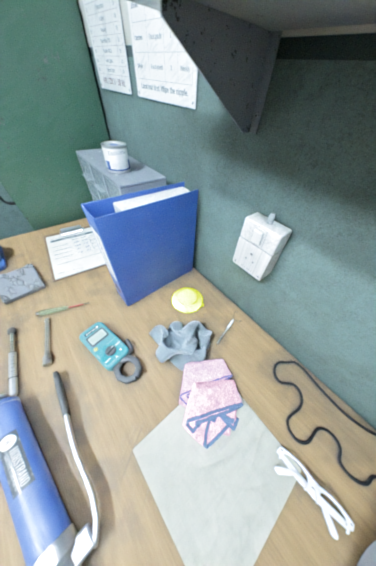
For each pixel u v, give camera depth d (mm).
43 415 395
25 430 348
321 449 392
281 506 333
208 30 213
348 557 302
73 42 598
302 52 250
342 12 179
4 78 558
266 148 340
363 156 250
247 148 367
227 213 486
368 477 367
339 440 405
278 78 282
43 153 709
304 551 303
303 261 384
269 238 367
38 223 835
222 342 538
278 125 309
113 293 626
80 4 564
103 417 400
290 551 302
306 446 394
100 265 708
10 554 281
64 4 546
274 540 308
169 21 188
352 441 405
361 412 443
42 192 778
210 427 393
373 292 313
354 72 224
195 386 412
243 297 596
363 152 249
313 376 493
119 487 334
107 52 559
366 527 325
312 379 481
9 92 578
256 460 372
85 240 801
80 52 619
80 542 273
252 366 498
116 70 564
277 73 280
